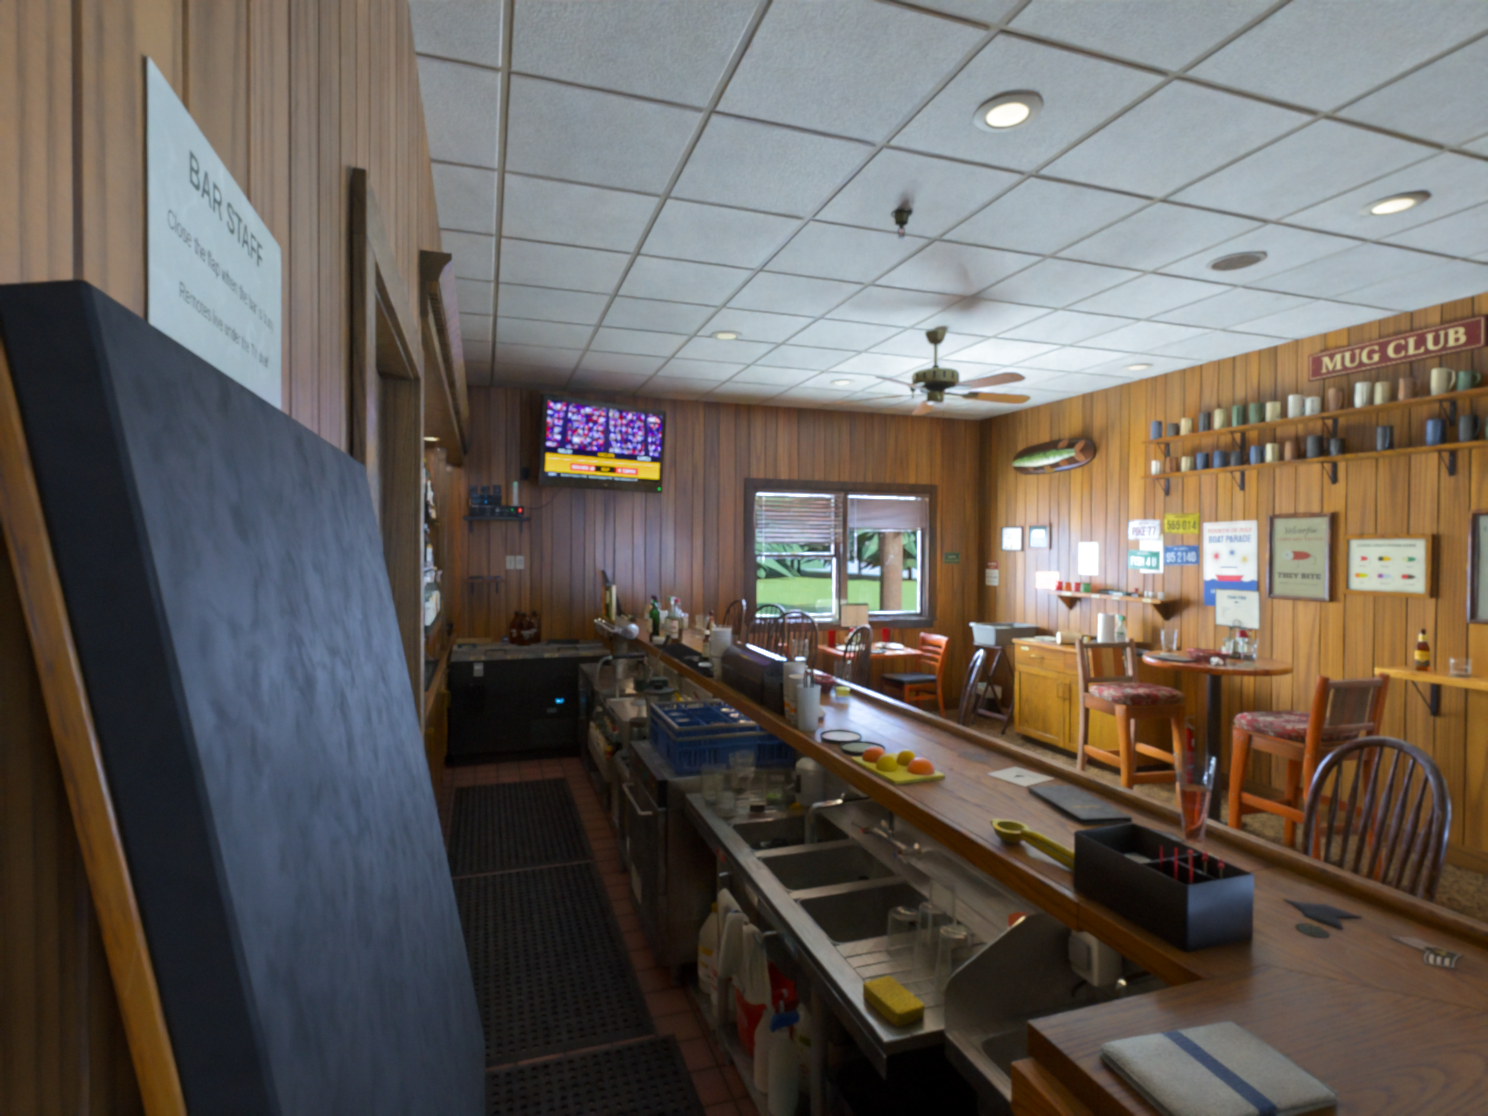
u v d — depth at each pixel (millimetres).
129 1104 407
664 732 3138
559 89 2255
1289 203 2971
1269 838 4463
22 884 312
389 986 495
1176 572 5739
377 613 751
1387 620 4399
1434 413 4183
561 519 6671
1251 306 4232
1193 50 2062
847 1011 1597
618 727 4224
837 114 2378
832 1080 1702
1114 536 6303
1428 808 4207
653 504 6931
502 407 6501
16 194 307
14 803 306
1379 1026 995
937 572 7898
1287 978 1105
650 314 4442
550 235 3318
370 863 510
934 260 3580
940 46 2052
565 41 2040
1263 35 2001
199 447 339
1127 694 4789
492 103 2328
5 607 300
